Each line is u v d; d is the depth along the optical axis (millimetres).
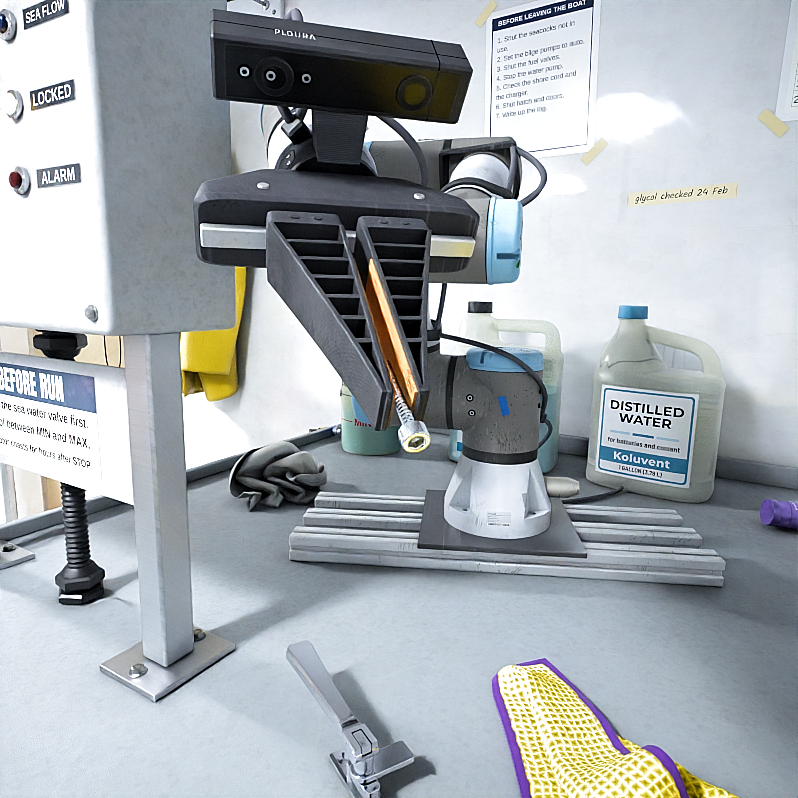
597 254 1088
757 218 953
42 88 374
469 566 658
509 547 640
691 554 650
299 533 680
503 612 578
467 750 404
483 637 536
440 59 289
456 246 312
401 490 924
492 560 660
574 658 507
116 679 467
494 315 1209
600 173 1066
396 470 1025
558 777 370
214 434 1703
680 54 976
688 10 962
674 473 889
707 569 633
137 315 391
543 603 596
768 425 985
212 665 489
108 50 356
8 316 436
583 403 1140
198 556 685
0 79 398
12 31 380
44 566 654
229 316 459
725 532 784
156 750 399
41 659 493
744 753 406
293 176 303
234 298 462
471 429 681
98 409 478
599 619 569
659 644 530
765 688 473
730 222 973
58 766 384
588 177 1077
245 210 280
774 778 385
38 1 365
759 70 924
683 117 986
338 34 282
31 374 523
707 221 990
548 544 649
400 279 252
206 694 454
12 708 435
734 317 989
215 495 886
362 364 210
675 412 877
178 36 395
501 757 398
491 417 661
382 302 242
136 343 434
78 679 469
